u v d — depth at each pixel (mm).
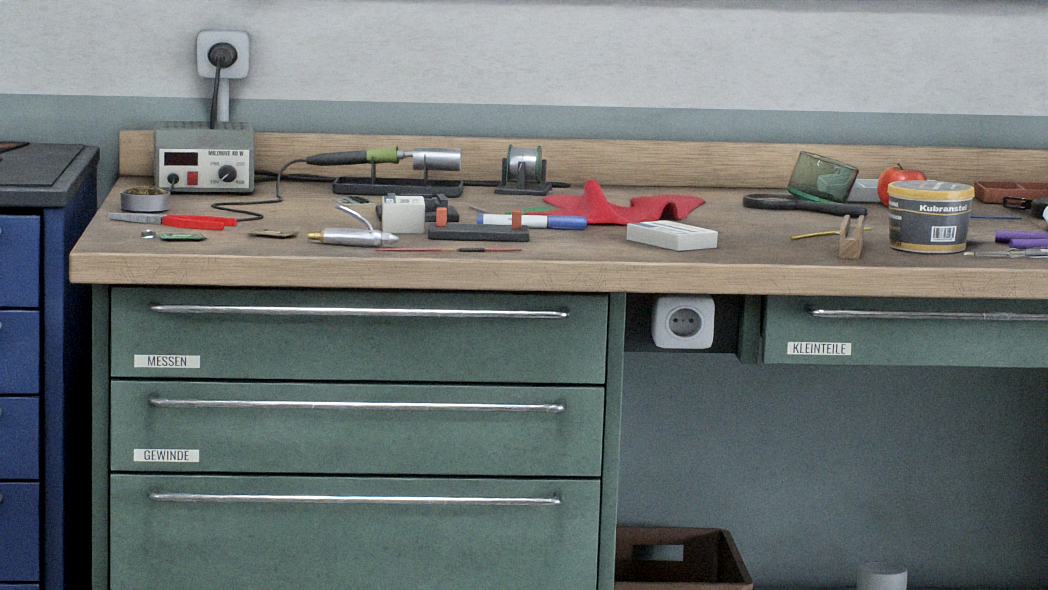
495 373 3212
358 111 3796
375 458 3224
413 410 3178
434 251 3187
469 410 3181
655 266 3153
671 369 3902
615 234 3361
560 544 3261
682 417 3918
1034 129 3865
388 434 3219
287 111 3789
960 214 3272
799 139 3845
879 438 3944
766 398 3921
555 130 3820
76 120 3773
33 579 3407
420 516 3243
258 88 3780
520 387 3218
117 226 3309
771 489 3949
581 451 3239
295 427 3210
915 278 3176
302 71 3779
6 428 3365
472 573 3261
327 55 3777
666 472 3934
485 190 3730
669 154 3811
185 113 3780
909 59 3832
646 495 3939
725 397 3916
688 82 3818
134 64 3762
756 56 3817
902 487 3962
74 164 3551
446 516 3245
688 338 3235
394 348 3198
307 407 3166
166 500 3178
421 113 3802
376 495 3234
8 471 3377
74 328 3496
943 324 3236
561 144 3798
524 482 3242
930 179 3843
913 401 3936
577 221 3384
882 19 3818
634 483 3934
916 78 3838
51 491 3404
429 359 3204
